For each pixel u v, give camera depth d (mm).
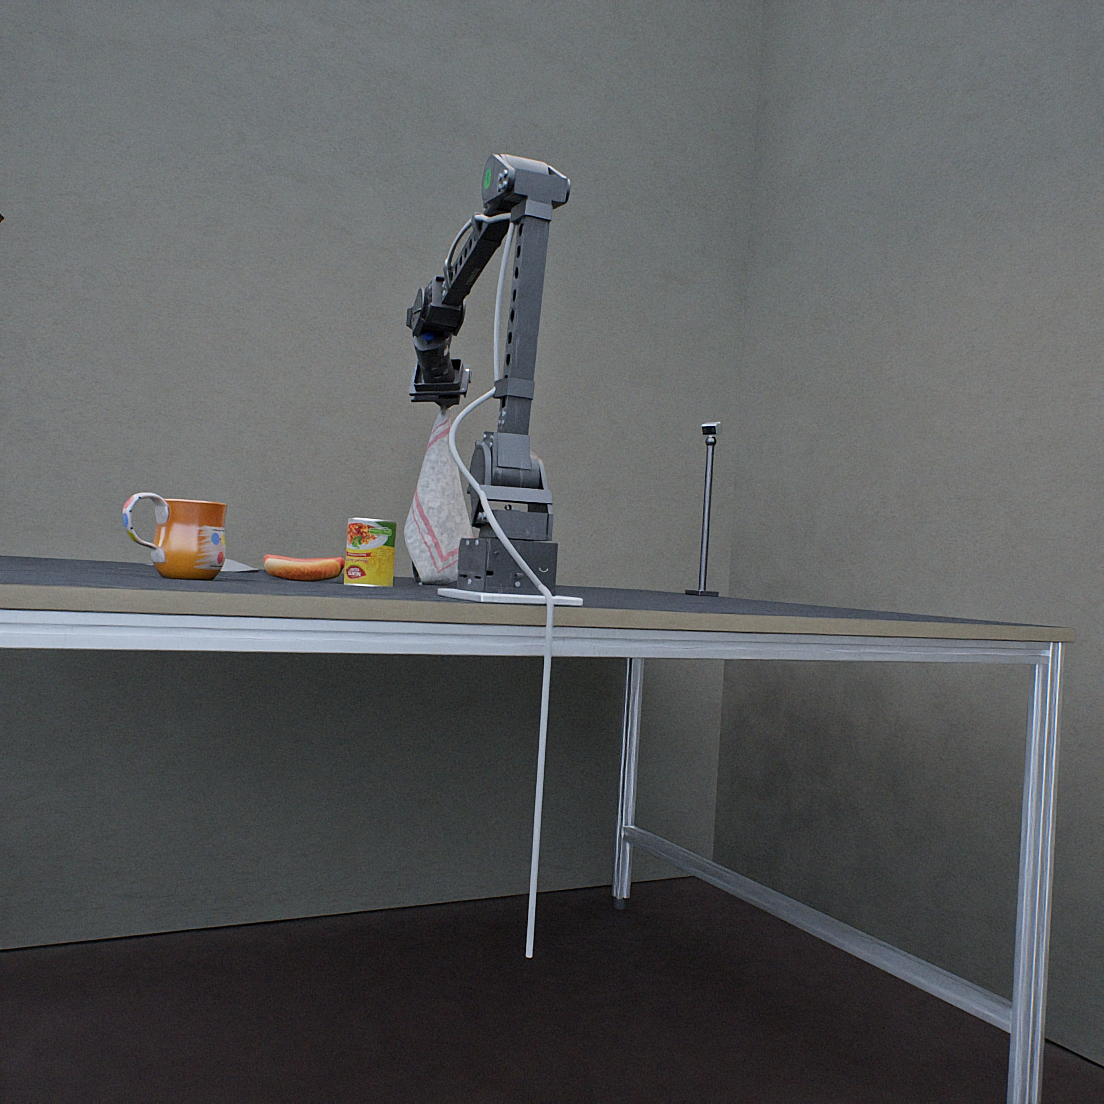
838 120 2812
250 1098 1683
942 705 2370
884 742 2519
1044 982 1658
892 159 2622
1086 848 2034
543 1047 1926
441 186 2656
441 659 2671
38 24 2213
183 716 2371
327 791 2533
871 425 2627
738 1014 2126
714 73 3064
